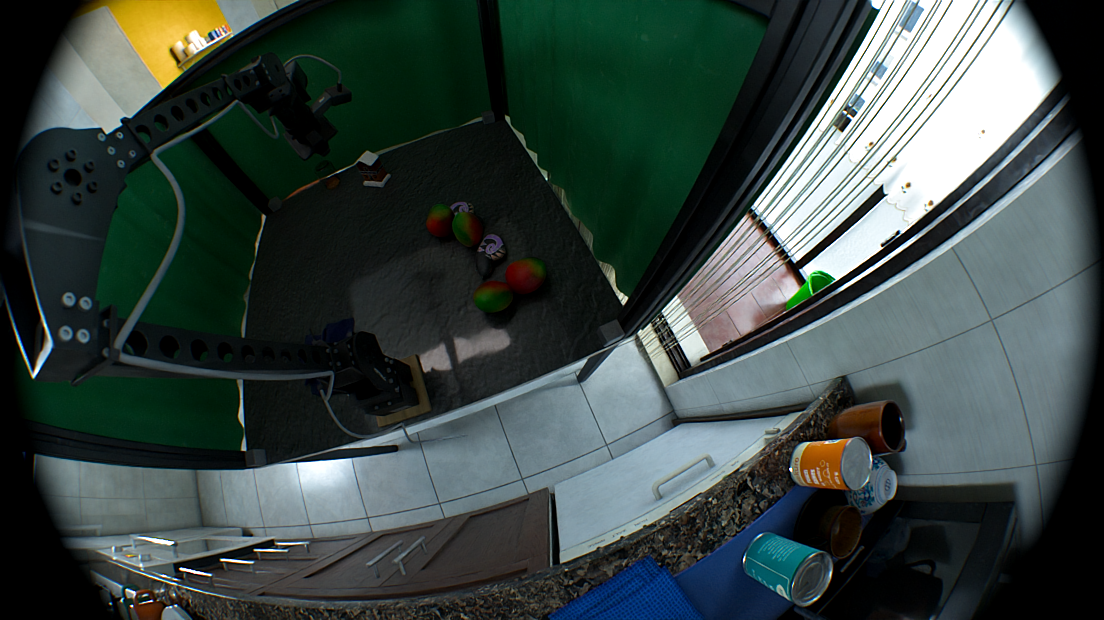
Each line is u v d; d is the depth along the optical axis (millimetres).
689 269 319
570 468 1068
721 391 799
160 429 204
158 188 286
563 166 675
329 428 450
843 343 367
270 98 276
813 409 346
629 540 285
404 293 598
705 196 228
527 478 1046
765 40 107
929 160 491
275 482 905
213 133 441
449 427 1138
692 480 469
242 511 775
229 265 532
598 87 380
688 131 259
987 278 109
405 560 463
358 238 673
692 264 309
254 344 181
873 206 892
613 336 521
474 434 1129
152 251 272
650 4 206
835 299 429
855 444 221
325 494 928
